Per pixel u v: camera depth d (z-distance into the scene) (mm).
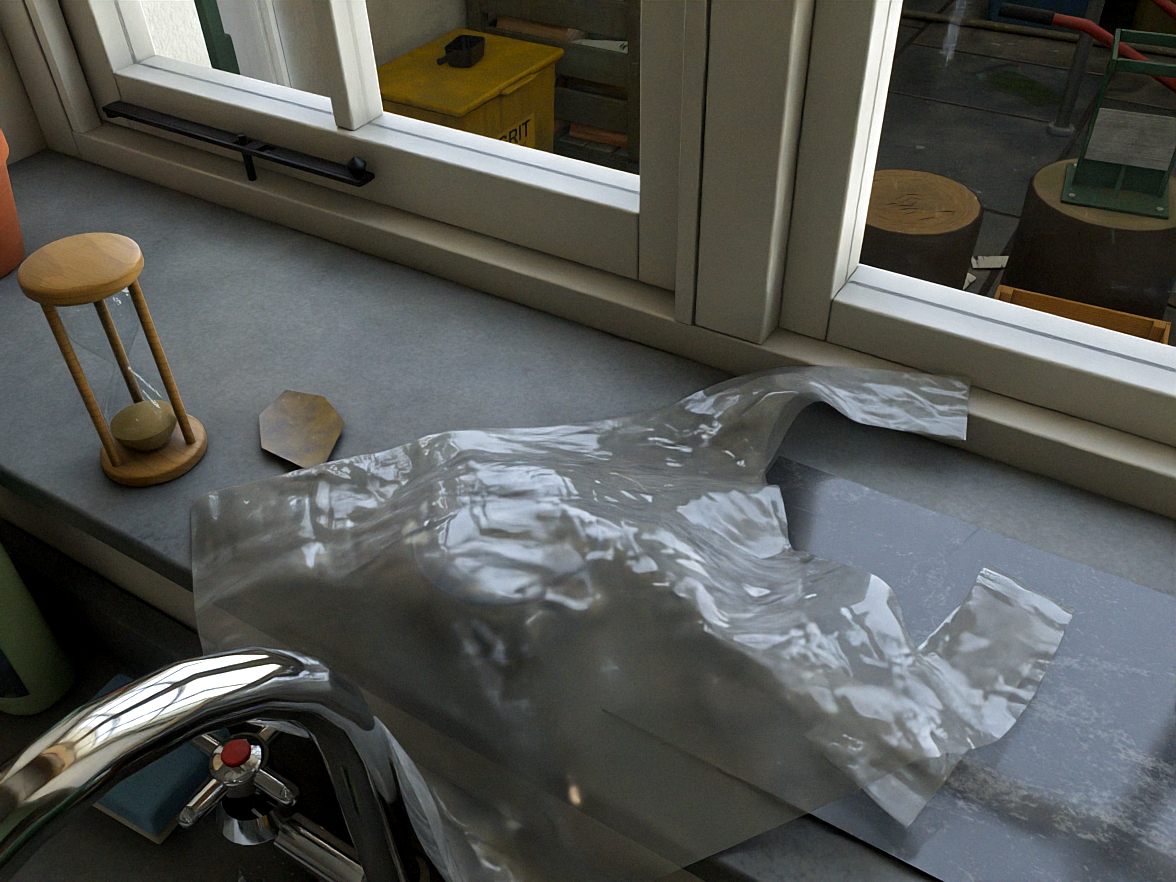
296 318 667
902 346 564
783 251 566
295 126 728
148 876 548
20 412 599
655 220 605
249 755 471
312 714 337
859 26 477
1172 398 500
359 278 703
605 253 641
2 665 592
